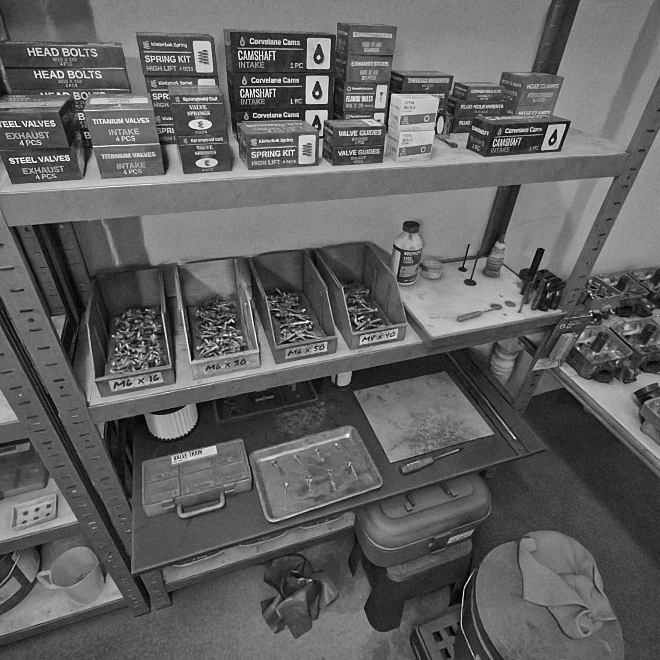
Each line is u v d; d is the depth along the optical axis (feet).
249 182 2.216
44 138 1.902
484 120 2.650
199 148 2.138
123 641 4.319
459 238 4.452
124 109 1.949
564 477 6.079
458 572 4.337
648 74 4.023
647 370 4.113
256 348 3.015
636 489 5.982
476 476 4.262
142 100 2.111
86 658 4.197
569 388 4.461
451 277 4.033
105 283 3.253
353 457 3.906
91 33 2.577
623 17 3.611
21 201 1.934
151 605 4.581
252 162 2.262
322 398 4.475
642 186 4.878
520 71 3.597
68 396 2.615
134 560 3.132
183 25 2.696
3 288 2.121
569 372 4.092
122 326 3.254
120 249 3.388
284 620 4.335
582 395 3.923
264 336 3.367
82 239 3.252
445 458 3.961
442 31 3.212
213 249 3.642
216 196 2.204
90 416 2.765
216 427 4.114
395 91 2.887
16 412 2.562
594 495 5.876
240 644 4.347
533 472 6.120
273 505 3.504
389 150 2.561
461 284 3.942
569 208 4.710
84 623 4.424
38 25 2.481
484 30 3.307
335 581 4.856
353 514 5.011
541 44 3.477
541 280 3.636
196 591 4.708
